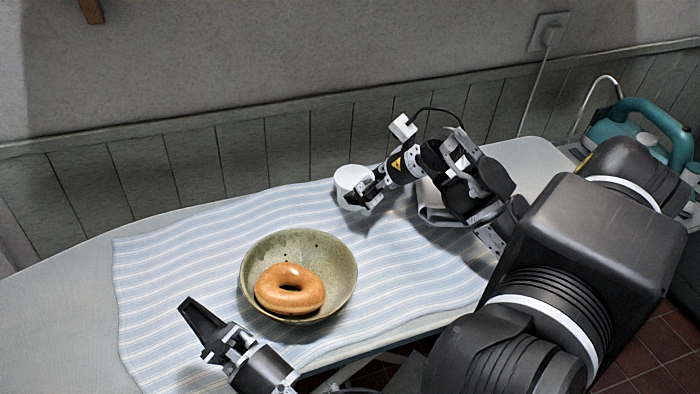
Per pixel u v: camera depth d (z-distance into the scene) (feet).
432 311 2.460
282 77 2.963
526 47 3.544
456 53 3.339
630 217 1.352
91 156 2.832
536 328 1.243
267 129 3.161
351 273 2.376
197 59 2.690
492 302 1.303
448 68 3.404
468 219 2.470
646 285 1.190
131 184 3.063
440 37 3.198
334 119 3.310
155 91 2.726
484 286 2.595
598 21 3.636
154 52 2.578
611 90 4.232
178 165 3.095
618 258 1.239
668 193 1.622
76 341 2.233
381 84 3.281
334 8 2.784
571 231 1.298
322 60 2.986
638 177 1.630
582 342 1.171
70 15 2.318
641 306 1.205
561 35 3.438
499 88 3.700
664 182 1.635
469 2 3.097
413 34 3.104
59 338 2.239
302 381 5.142
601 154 1.695
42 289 2.423
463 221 2.495
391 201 3.034
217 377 2.144
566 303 1.219
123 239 2.678
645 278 1.198
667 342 5.769
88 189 2.974
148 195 3.169
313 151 3.437
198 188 3.280
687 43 4.147
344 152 3.555
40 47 2.364
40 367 2.136
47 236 3.097
